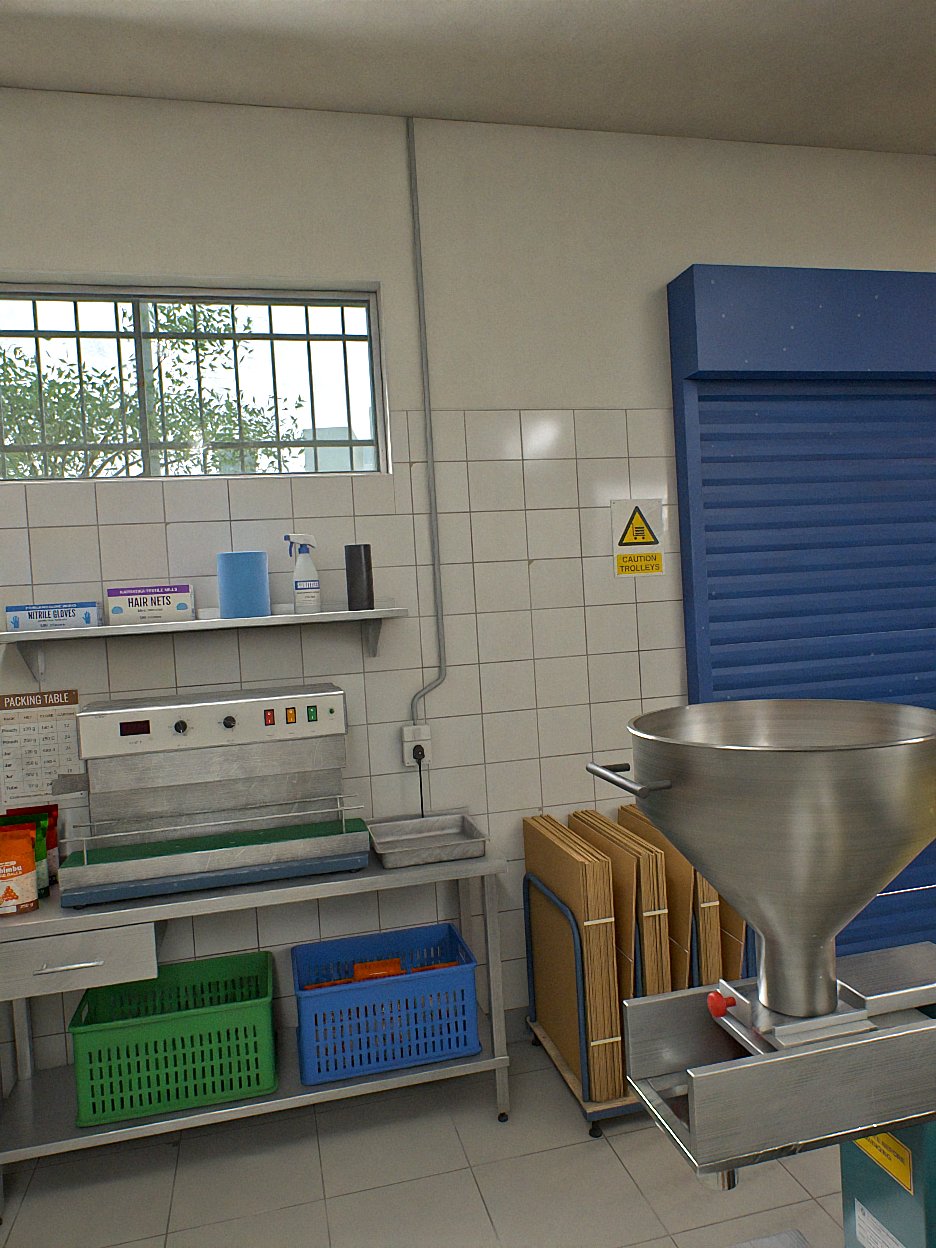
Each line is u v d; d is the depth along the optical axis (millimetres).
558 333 3066
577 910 2535
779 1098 874
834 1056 889
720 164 3206
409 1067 2559
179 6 2329
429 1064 2569
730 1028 984
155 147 2740
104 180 2706
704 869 922
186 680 2781
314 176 2858
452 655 2987
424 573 2960
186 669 2781
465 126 2976
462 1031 2589
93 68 2570
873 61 2768
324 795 2702
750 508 3225
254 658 2831
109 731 2366
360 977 2682
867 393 3347
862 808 801
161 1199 2344
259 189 2817
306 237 2855
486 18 2451
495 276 3009
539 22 2482
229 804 2634
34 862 2345
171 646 2769
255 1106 2415
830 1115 888
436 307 2961
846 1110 893
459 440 2983
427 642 2966
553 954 2784
